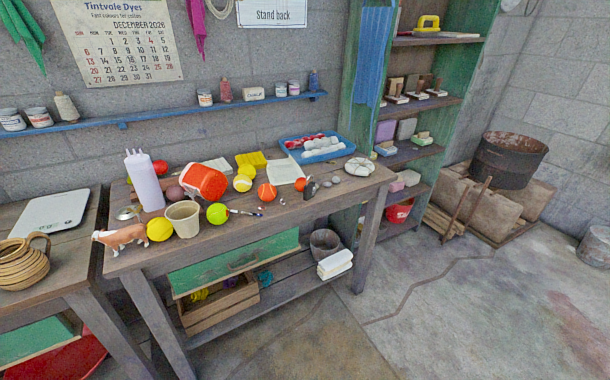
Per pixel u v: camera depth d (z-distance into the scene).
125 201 0.917
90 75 0.846
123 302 1.353
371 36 1.020
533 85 1.972
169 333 0.927
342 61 1.275
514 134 2.014
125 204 0.902
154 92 0.957
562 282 1.666
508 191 2.161
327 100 1.346
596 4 1.607
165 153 1.084
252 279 1.252
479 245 1.922
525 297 1.572
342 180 1.060
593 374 1.239
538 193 1.984
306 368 1.237
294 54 1.142
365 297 1.552
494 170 1.863
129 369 0.918
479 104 2.072
